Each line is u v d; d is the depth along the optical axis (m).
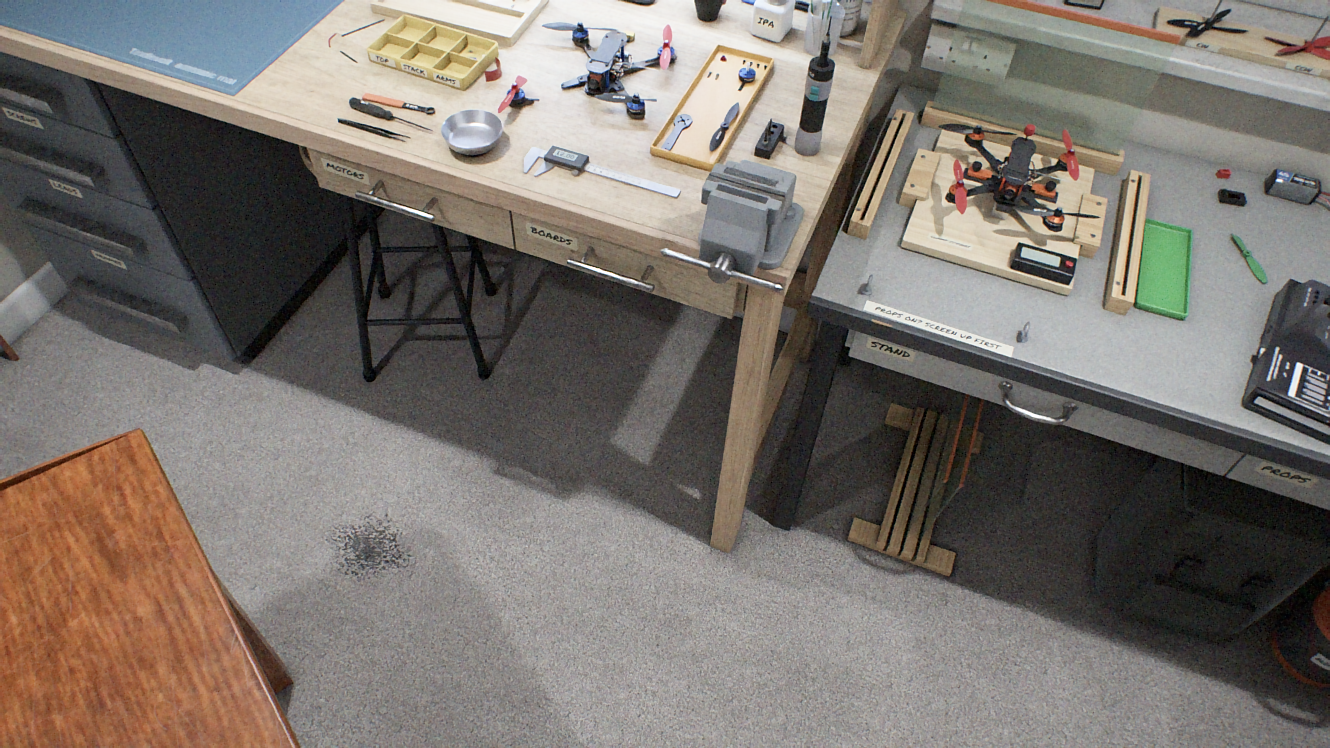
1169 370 1.358
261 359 2.280
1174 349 1.382
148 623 1.092
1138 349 1.380
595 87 1.461
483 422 2.186
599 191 1.349
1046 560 2.010
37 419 2.155
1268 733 1.799
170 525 1.170
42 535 1.157
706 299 1.398
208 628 1.090
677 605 1.923
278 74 1.496
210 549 1.969
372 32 1.575
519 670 1.831
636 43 1.578
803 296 2.155
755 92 1.481
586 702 1.797
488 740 1.749
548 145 1.409
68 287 2.156
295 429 2.159
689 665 1.847
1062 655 1.882
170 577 1.128
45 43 1.528
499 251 2.528
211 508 2.028
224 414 2.178
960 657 1.873
